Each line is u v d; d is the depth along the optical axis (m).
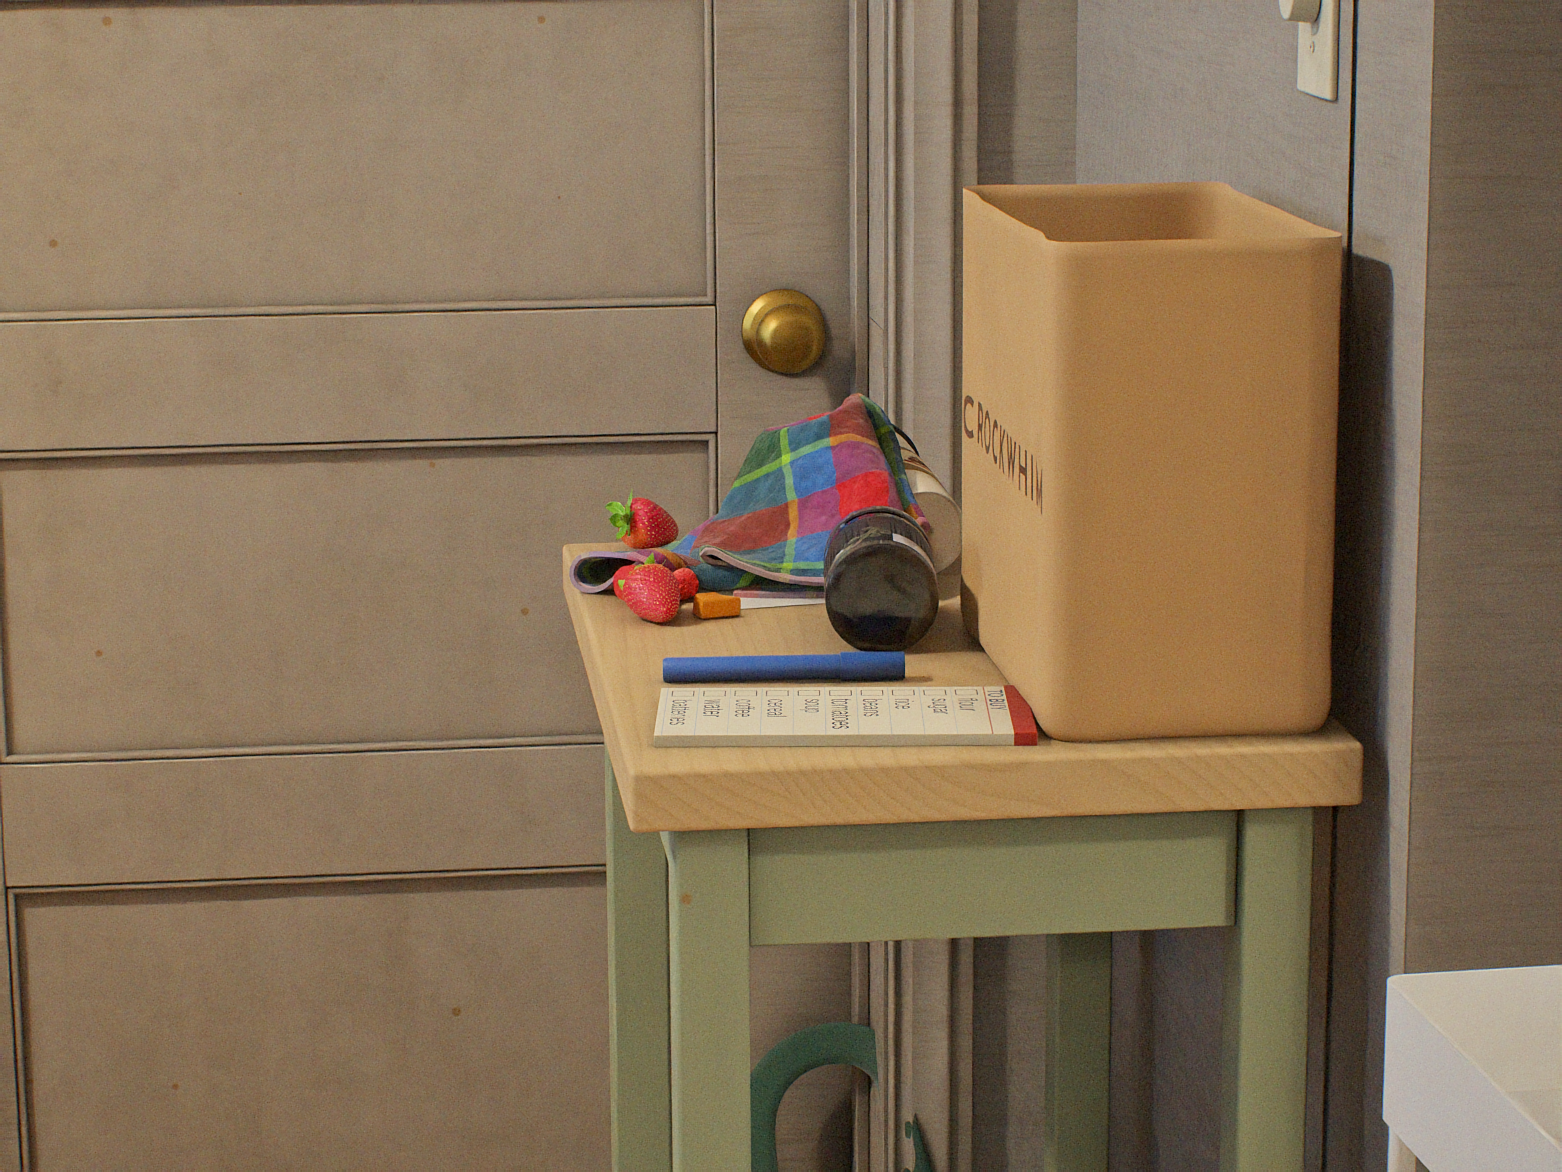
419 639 2.867
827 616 2.252
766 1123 2.909
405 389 2.814
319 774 2.871
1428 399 1.861
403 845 2.891
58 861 2.862
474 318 2.809
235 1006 2.914
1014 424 2.010
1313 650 1.950
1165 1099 2.515
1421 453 1.869
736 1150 1.971
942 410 2.738
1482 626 1.890
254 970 2.909
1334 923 2.067
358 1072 2.937
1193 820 1.973
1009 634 2.054
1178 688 1.947
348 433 2.816
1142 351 1.907
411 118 2.780
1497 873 1.920
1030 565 1.986
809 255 2.828
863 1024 2.931
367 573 2.851
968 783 1.921
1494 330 1.857
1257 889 1.974
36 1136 2.918
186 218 2.777
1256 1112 2.002
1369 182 1.948
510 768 2.888
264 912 2.900
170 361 2.789
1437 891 1.919
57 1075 2.909
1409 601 1.898
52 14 2.733
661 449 2.857
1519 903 1.926
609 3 2.779
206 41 2.750
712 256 2.822
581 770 2.895
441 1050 2.942
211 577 2.838
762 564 2.303
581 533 2.864
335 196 2.786
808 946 2.948
